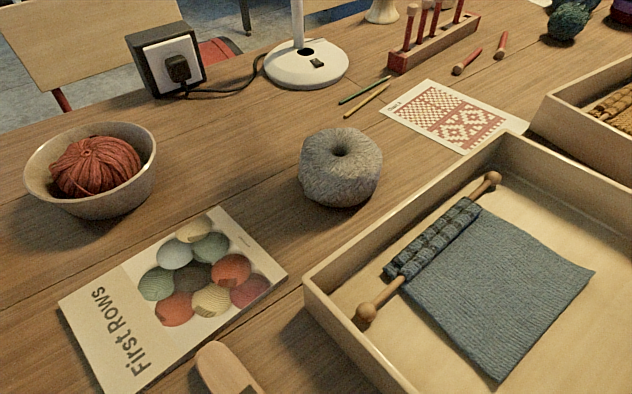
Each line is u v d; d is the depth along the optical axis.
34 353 0.397
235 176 0.565
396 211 0.431
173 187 0.551
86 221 0.511
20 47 0.808
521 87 0.709
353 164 0.478
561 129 0.579
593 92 0.660
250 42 2.414
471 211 0.471
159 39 0.641
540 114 0.597
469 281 0.422
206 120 0.657
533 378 0.368
